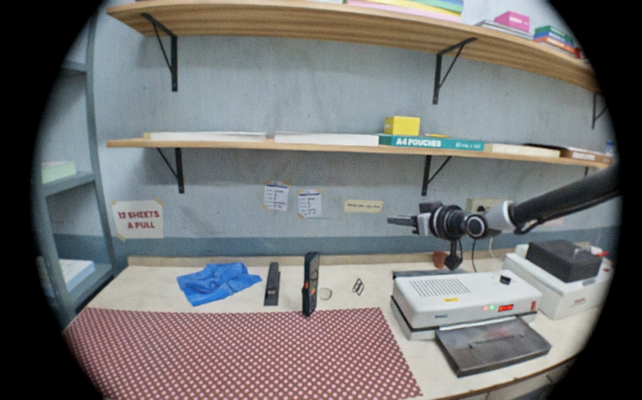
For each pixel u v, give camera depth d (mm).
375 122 957
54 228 897
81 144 838
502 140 1039
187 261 986
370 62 899
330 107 923
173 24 697
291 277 965
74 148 837
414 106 959
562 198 287
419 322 656
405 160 1009
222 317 733
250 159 935
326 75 893
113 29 755
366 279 973
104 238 931
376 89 926
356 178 1003
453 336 646
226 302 803
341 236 1059
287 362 596
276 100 894
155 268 962
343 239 1063
